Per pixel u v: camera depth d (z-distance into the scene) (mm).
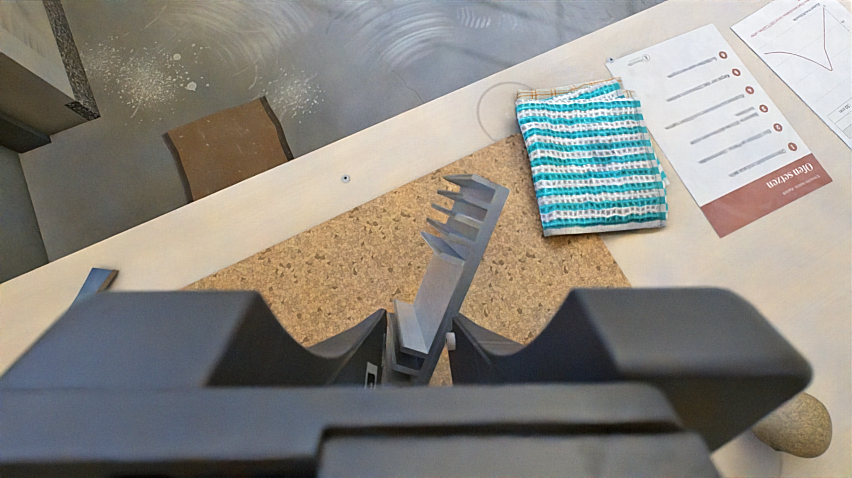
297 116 1321
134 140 1259
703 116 354
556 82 355
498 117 341
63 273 281
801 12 398
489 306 290
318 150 321
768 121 357
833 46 388
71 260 284
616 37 374
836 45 388
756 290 312
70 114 1212
